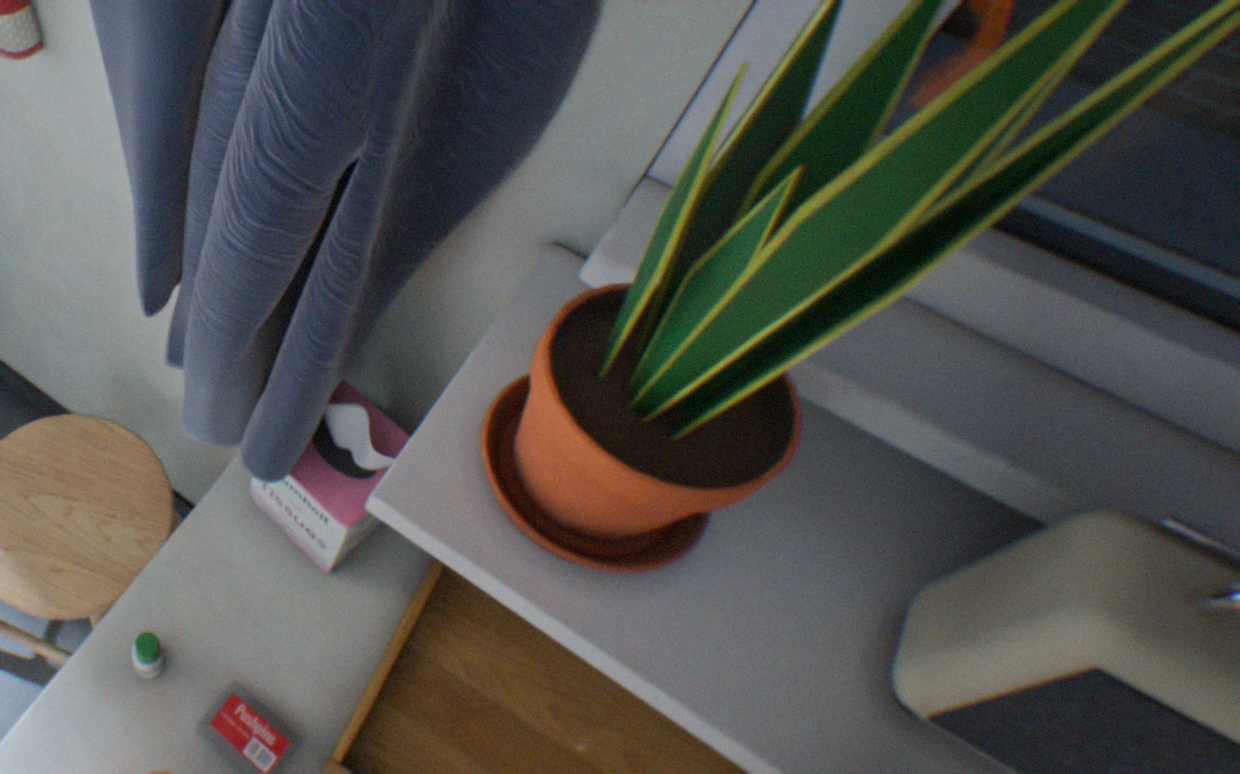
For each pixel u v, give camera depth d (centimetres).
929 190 31.0
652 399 49.0
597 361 52.8
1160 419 51.4
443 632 86.5
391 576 90.4
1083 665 39.9
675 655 52.7
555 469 51.7
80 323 143.9
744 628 53.6
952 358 53.9
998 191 32.3
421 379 94.5
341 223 62.2
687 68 55.6
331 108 55.8
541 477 53.9
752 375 43.9
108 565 120.5
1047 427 51.2
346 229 62.2
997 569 46.2
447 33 57.9
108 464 129.1
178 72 68.7
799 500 58.2
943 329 55.1
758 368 43.6
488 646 85.8
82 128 105.3
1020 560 45.0
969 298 53.7
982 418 51.5
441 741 81.0
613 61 58.3
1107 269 50.8
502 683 83.8
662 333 46.8
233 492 95.7
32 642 142.0
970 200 33.0
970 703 45.5
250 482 96.3
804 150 40.8
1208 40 26.4
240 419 88.1
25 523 124.1
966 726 46.4
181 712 83.2
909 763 49.4
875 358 53.9
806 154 40.9
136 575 119.6
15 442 131.0
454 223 72.5
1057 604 40.9
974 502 58.1
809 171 41.4
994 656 43.5
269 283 67.2
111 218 114.9
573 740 81.0
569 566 55.8
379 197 60.9
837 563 55.8
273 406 76.0
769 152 42.3
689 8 53.2
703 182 42.7
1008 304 52.5
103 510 125.2
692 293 43.7
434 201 70.6
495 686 83.7
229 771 80.3
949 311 55.0
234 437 92.9
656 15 54.7
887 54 37.3
